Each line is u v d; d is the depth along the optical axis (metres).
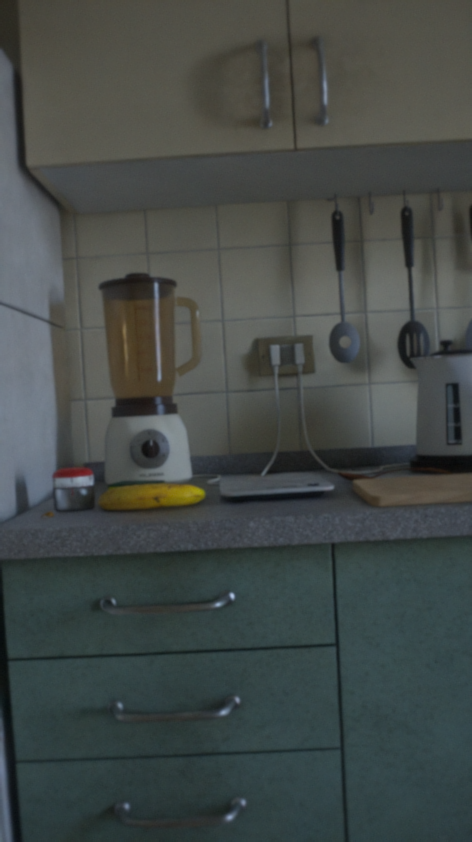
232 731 1.025
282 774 1.025
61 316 1.523
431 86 1.238
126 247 1.595
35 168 1.271
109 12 1.244
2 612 1.069
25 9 1.246
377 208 1.583
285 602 1.018
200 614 1.021
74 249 1.598
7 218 1.194
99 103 1.249
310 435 1.601
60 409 1.474
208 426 1.604
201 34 1.242
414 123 1.241
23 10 1.246
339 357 1.527
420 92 1.239
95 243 1.596
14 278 1.216
